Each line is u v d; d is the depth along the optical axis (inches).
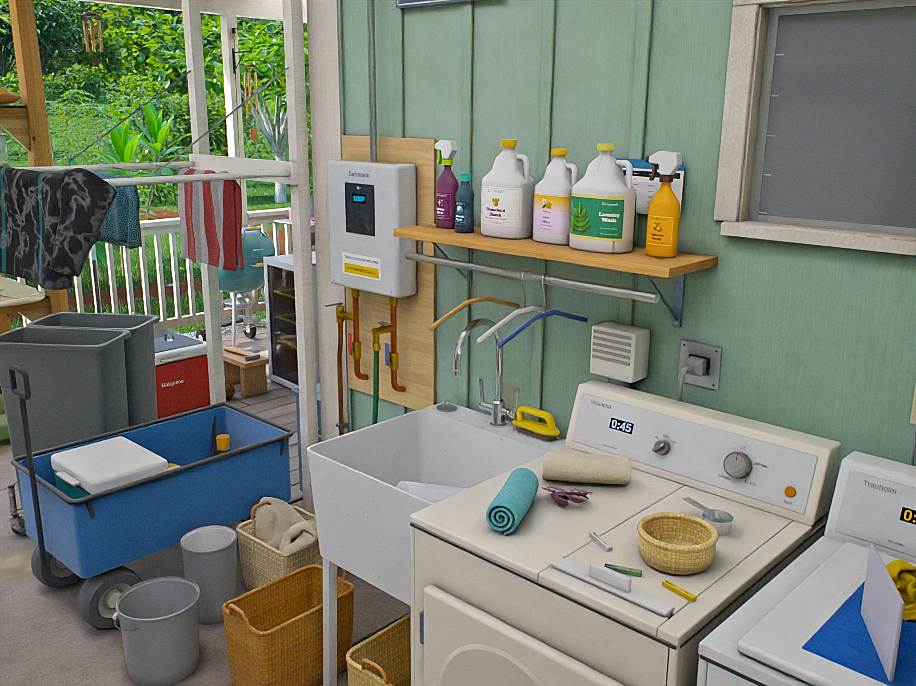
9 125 180.14
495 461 104.92
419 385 120.06
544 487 84.07
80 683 111.96
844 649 57.74
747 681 57.83
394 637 108.82
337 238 120.14
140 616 116.54
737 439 82.17
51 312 192.68
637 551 72.11
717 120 84.25
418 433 112.54
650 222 85.73
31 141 183.01
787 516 78.38
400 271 113.50
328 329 131.79
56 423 143.30
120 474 122.07
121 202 116.75
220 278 251.19
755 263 84.25
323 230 128.20
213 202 127.18
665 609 63.13
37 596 131.52
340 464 94.99
